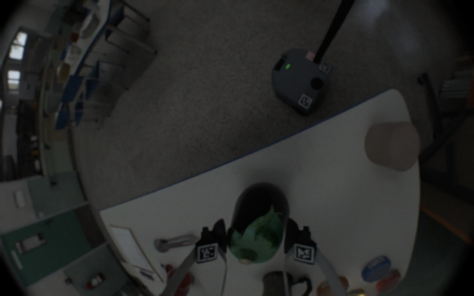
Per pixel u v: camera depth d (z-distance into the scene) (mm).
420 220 290
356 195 213
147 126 1213
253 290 288
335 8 694
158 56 1138
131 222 390
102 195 1642
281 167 250
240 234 129
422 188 257
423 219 277
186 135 1102
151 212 350
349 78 756
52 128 1525
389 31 565
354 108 206
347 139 214
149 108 1194
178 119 1112
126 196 1416
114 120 1374
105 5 535
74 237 1298
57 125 851
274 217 148
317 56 611
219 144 1035
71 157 1879
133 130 1276
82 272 1041
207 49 1005
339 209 224
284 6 810
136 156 1288
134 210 374
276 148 250
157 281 411
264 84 921
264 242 121
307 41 807
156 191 334
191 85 1061
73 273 873
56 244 896
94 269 1289
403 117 171
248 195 189
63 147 1727
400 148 123
